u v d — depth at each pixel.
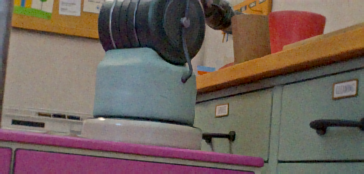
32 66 2.893
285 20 1.482
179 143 1.240
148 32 1.254
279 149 1.361
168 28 1.267
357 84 1.148
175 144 1.235
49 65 2.913
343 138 1.169
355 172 1.132
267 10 2.555
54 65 2.919
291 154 1.318
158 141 1.223
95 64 2.967
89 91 2.951
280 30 1.489
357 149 1.130
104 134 1.234
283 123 1.359
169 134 1.231
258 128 1.451
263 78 1.465
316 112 1.255
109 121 1.234
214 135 1.570
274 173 1.371
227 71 1.557
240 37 1.621
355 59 1.167
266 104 1.431
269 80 1.436
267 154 1.404
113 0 1.320
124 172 1.089
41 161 1.036
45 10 2.909
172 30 1.273
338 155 1.177
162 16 1.261
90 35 2.949
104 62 1.303
